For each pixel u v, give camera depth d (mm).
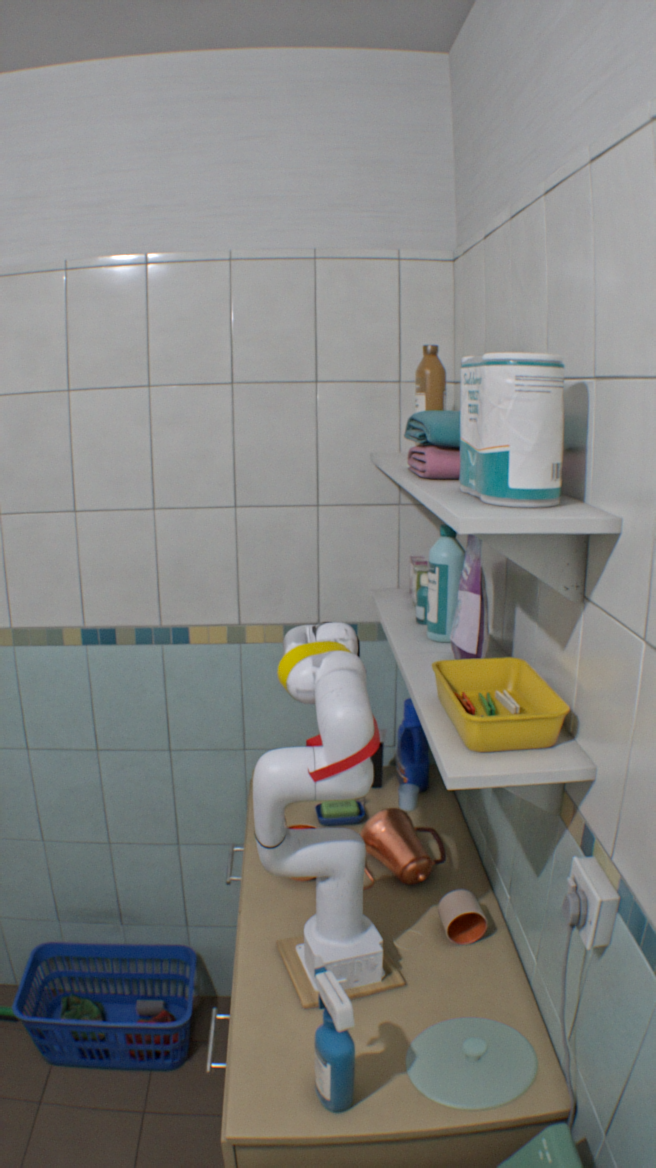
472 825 1748
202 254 1771
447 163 1733
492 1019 1164
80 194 1729
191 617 1996
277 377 1852
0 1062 1951
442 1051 1089
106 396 1851
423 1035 1131
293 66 1659
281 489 1920
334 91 1680
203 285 1790
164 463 1896
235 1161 967
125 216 1749
